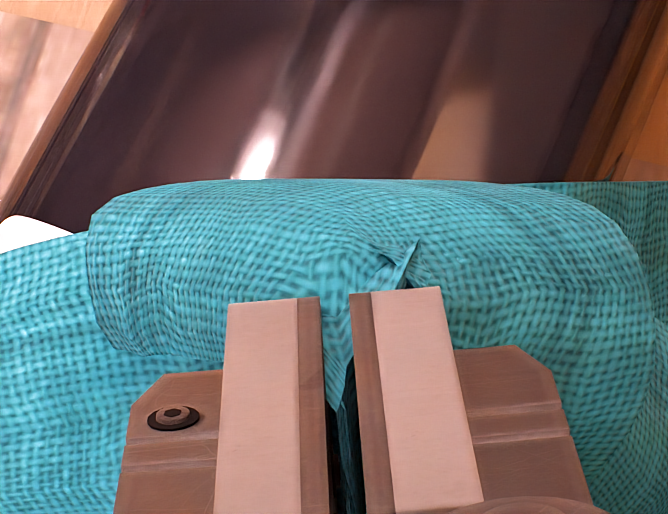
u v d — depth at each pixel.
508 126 0.197
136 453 0.124
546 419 0.124
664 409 0.191
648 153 0.231
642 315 0.162
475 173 0.195
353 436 0.133
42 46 0.232
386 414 0.117
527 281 0.154
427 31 0.200
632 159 0.229
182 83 0.197
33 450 0.178
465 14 0.201
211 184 0.168
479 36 0.201
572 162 0.198
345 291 0.141
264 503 0.108
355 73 0.198
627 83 0.204
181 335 0.155
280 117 0.195
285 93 0.197
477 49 0.200
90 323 0.185
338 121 0.196
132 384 0.182
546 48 0.201
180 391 0.133
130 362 0.183
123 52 0.200
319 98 0.196
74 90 0.200
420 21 0.201
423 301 0.134
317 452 0.113
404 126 0.196
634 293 0.162
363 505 0.145
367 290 0.141
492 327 0.151
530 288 0.154
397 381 0.122
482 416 0.125
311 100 0.196
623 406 0.163
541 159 0.197
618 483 0.184
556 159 0.197
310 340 0.129
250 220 0.151
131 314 0.162
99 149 0.195
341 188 0.159
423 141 0.195
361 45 0.199
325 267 0.142
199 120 0.195
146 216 0.162
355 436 0.135
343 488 0.132
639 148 0.231
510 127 0.197
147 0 0.203
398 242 0.149
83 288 0.187
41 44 0.232
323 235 0.145
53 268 0.188
